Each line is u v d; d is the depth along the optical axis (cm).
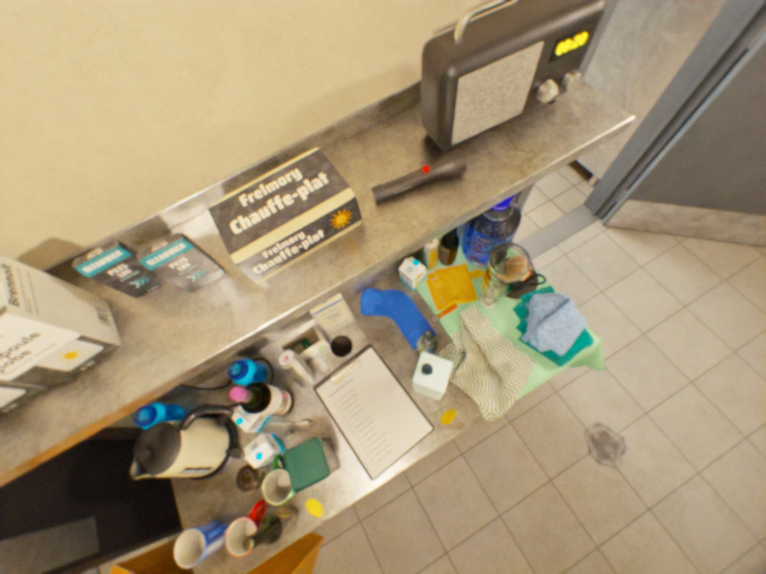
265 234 45.0
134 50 36.5
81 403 45.6
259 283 50.1
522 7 44.8
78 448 98.2
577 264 202.6
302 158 50.0
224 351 47.0
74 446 97.4
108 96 38.6
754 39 114.4
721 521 146.7
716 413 163.3
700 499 150.6
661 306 186.9
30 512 79.1
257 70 44.3
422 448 91.3
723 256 194.3
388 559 154.8
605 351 180.7
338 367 102.7
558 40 45.2
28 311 37.3
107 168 44.5
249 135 50.9
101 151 42.6
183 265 45.4
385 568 153.6
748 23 113.7
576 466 161.1
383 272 108.9
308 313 104.8
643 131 162.5
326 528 162.5
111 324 49.1
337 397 99.0
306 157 49.9
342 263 49.8
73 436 44.4
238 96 45.7
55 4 31.2
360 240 51.1
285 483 91.1
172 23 36.4
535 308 98.3
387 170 56.1
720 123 137.6
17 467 43.4
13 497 77.6
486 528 155.3
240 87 44.9
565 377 177.7
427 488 164.4
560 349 92.4
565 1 44.3
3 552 70.9
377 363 101.7
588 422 168.0
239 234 45.5
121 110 40.2
